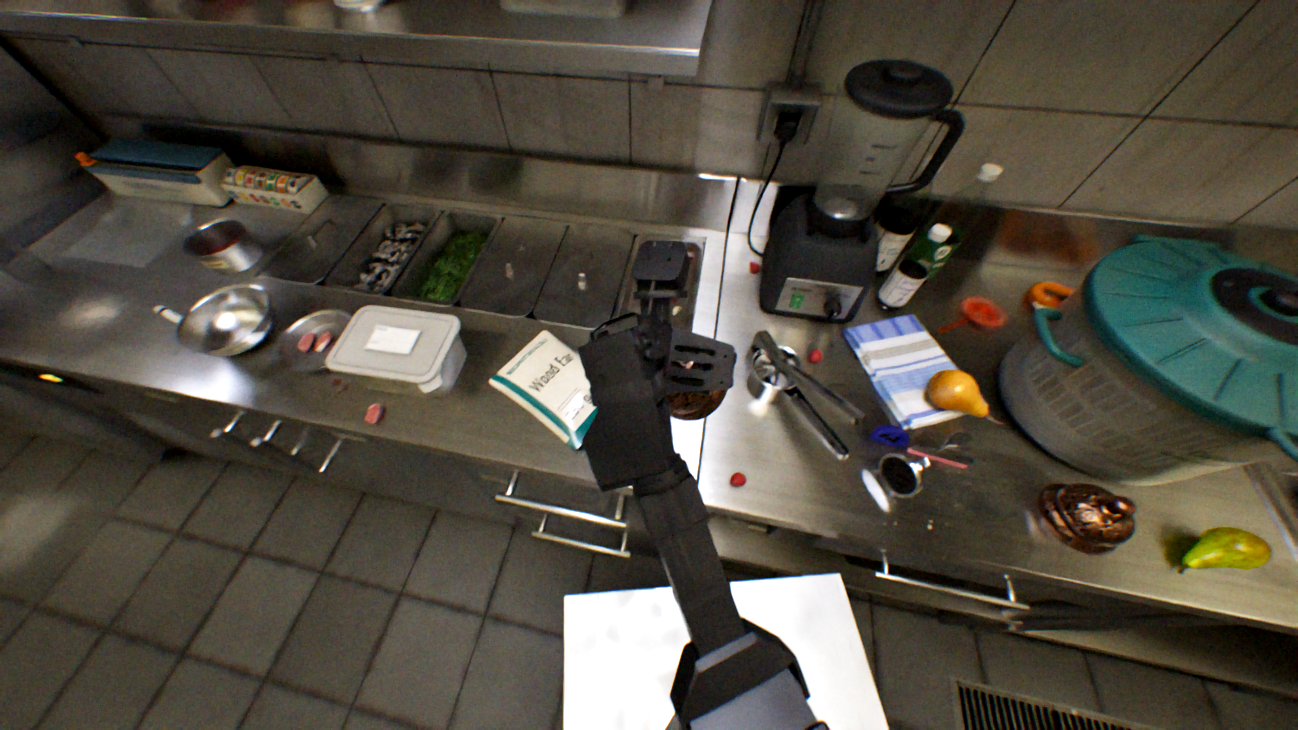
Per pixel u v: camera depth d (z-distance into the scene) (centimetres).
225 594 146.1
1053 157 82.2
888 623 135.3
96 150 120.1
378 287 108.4
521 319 97.0
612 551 110.1
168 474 170.2
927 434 78.4
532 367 83.1
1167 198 83.7
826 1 70.7
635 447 31.8
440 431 81.9
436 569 148.1
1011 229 93.0
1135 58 68.3
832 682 67.1
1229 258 64.4
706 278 101.2
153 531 158.3
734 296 97.9
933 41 71.9
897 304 91.8
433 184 117.5
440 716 126.4
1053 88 73.6
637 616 72.8
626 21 59.4
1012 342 88.6
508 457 78.6
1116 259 65.6
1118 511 63.6
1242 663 111.4
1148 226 86.4
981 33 69.8
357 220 117.1
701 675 31.9
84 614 144.2
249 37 64.9
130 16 66.7
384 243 118.8
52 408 129.5
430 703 128.2
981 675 127.5
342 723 126.3
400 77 97.0
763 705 33.0
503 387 82.9
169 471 170.9
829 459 76.5
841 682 67.0
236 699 130.2
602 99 91.4
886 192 75.5
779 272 85.1
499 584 145.0
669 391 42.0
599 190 107.5
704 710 31.9
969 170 87.3
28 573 151.8
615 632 71.6
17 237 117.3
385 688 130.5
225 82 108.0
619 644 70.7
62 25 70.0
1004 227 93.0
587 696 67.1
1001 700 124.3
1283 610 62.1
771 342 79.4
